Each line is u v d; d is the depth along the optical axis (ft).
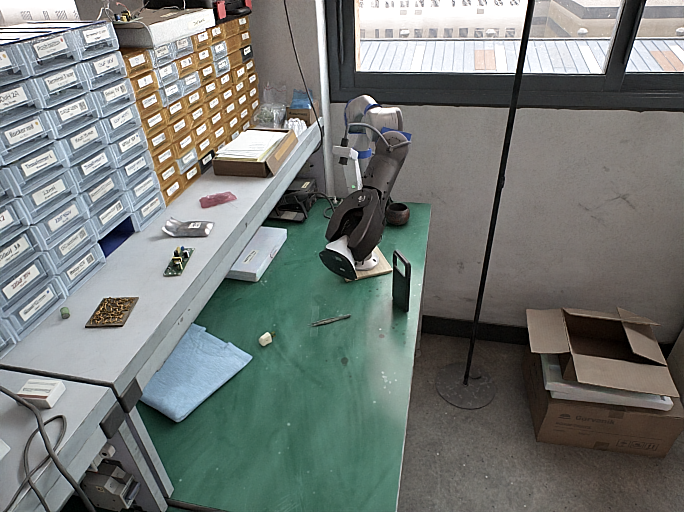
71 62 2.592
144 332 2.444
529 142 5.510
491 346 7.267
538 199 5.889
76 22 2.824
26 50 2.329
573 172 5.600
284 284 4.483
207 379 3.487
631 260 6.090
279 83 5.392
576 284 6.475
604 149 5.372
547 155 5.551
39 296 2.511
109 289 2.771
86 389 2.136
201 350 3.767
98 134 2.840
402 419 3.162
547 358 5.705
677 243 5.823
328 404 3.289
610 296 6.467
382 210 2.922
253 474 2.872
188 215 3.513
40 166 2.420
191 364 3.620
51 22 2.857
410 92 5.492
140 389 2.360
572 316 5.853
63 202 2.626
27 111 2.404
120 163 3.086
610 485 5.366
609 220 5.844
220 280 3.175
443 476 5.533
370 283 4.444
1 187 2.238
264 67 5.323
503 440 5.899
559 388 5.375
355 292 4.338
